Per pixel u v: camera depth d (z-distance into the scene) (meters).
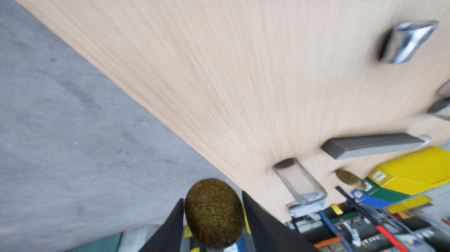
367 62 0.182
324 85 0.193
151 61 0.124
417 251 3.666
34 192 1.355
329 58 0.165
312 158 0.360
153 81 0.136
